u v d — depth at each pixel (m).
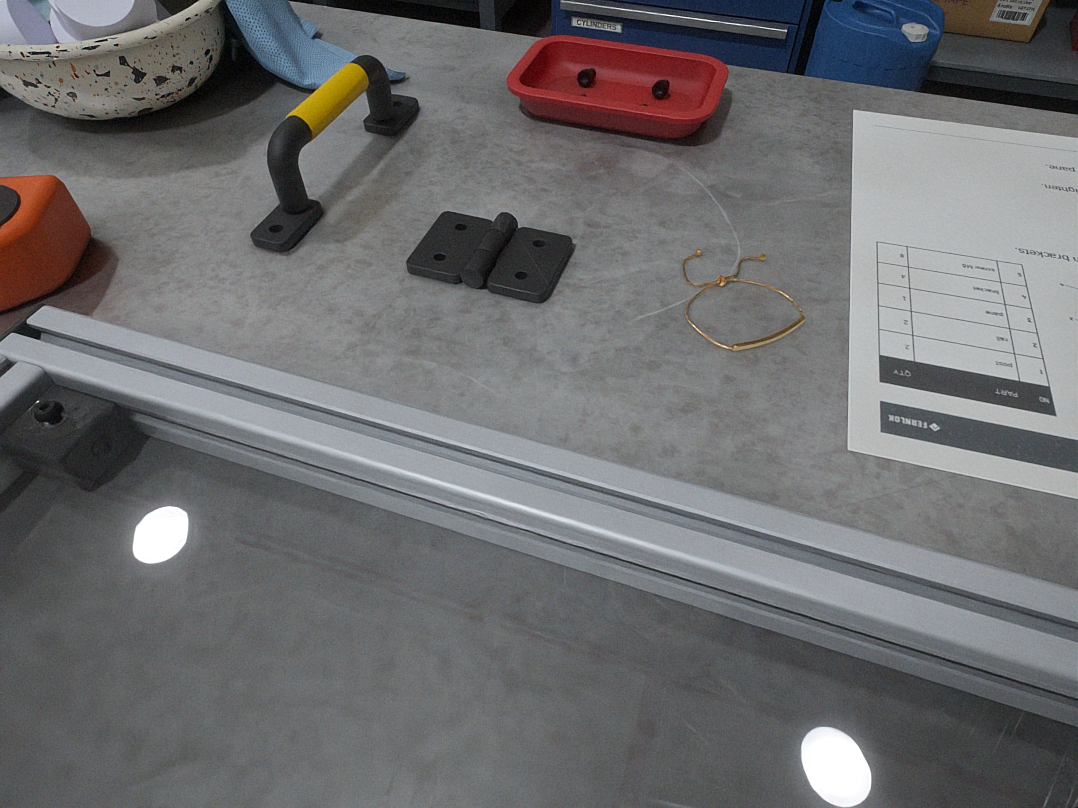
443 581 0.244
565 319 0.329
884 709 0.216
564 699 0.219
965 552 0.251
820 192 0.394
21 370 0.269
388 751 0.210
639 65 0.465
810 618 0.227
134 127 0.443
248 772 0.206
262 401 0.270
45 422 0.262
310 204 0.379
